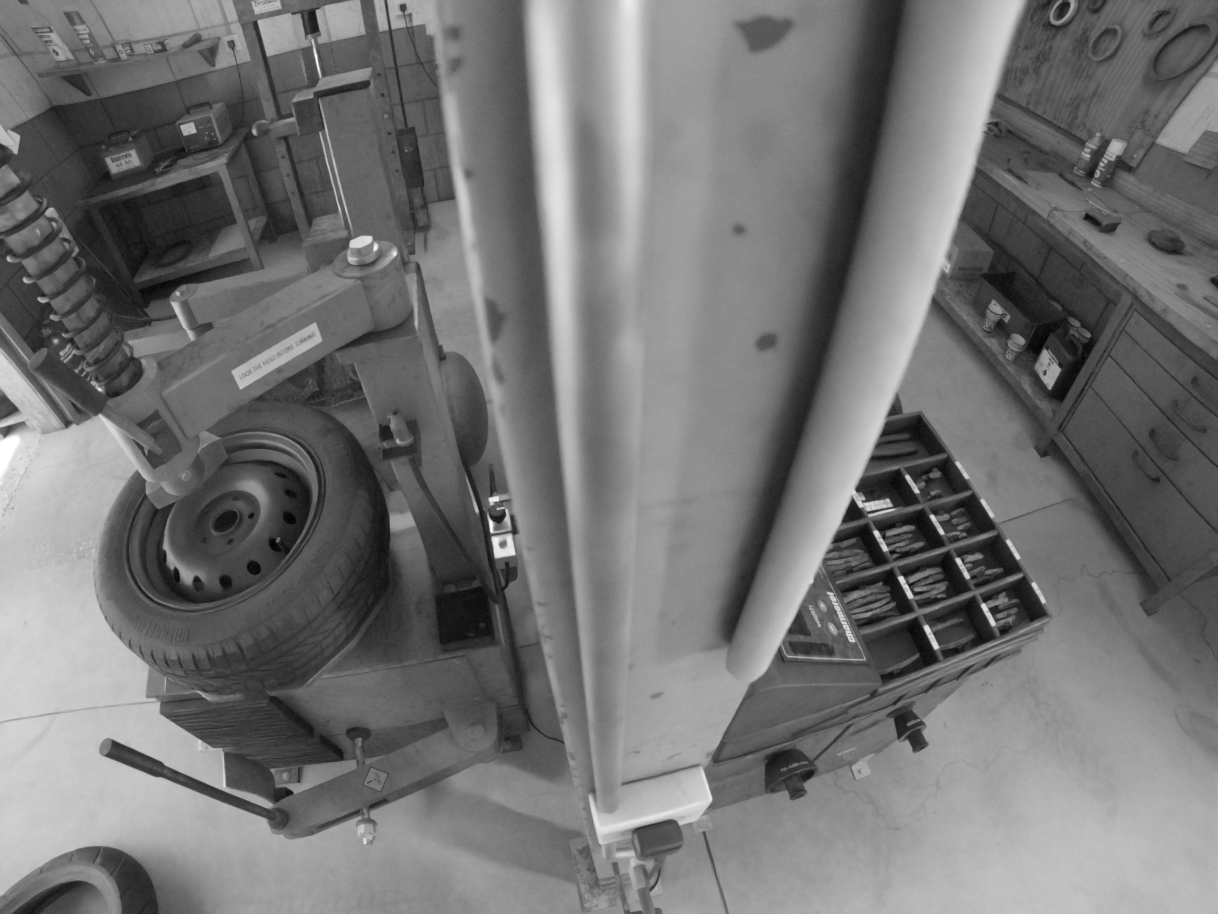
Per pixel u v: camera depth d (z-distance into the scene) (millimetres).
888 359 122
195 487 728
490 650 1237
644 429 149
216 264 3108
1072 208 1941
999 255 3012
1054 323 2405
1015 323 2458
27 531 2103
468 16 75
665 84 89
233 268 3339
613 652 191
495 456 2334
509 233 104
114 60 2439
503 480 2260
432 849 1455
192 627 905
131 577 972
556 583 191
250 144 3078
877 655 960
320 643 1019
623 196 83
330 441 1167
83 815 1426
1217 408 1464
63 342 2336
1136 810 1386
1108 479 1937
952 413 2458
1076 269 2486
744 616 221
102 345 551
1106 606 1827
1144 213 1982
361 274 746
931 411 2465
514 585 1984
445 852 1452
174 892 1316
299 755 1422
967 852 1372
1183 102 1827
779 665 742
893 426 1256
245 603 944
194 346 675
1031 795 1449
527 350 123
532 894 1385
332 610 1009
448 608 1264
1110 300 2324
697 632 244
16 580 1946
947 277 2864
